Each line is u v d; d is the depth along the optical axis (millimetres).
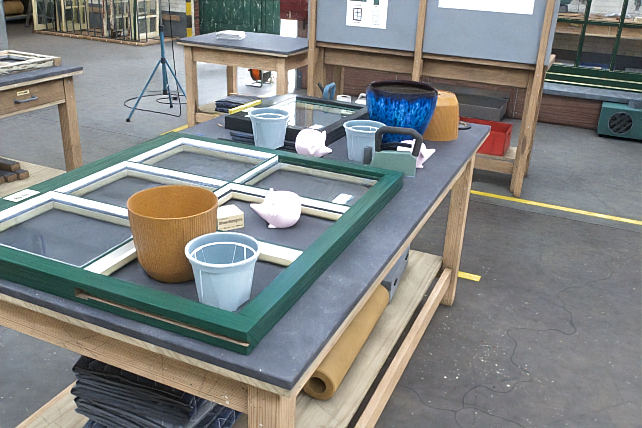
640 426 2220
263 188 1721
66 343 1366
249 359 1093
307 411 1901
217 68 8113
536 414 2255
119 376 1538
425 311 2494
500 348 2623
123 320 1187
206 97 6588
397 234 1599
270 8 9881
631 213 4085
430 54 4219
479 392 2354
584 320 2854
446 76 4286
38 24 10264
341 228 1499
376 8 4239
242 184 1743
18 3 11165
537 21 3858
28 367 2376
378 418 2200
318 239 1437
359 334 2124
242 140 2279
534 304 2966
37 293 1263
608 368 2527
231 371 1096
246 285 1238
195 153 2134
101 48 9162
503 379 2433
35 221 1577
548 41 3872
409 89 2341
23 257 1297
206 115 5171
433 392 2343
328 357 1962
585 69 6104
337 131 2331
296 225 1623
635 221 3962
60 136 5099
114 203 1705
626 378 2472
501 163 4341
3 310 1420
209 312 1135
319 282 1354
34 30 10257
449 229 2779
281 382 1053
